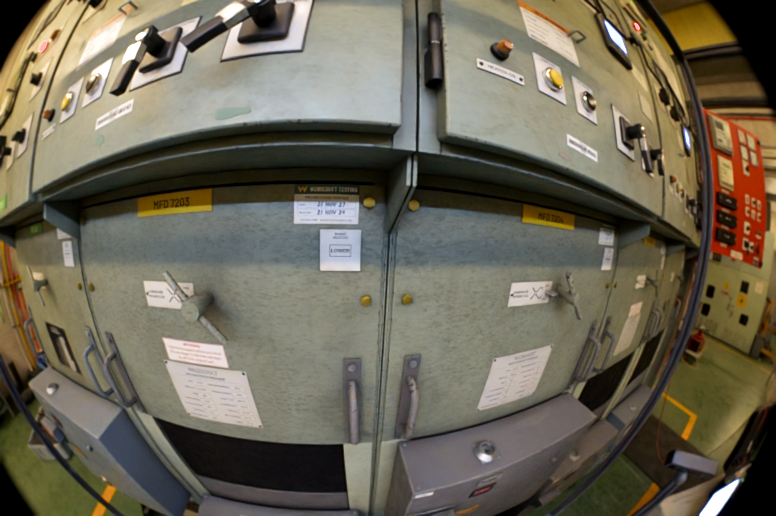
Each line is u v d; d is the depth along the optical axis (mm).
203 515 314
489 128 175
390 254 319
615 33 140
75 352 243
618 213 325
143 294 266
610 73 174
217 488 402
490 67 159
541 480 410
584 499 556
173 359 297
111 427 227
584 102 173
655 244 456
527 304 374
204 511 330
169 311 280
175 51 107
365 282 318
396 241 313
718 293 1236
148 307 272
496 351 387
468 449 369
